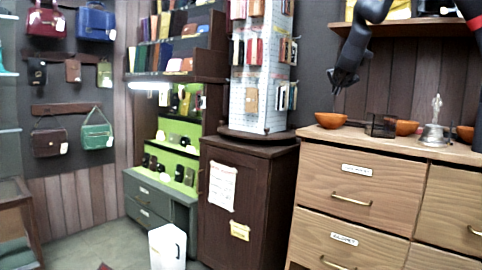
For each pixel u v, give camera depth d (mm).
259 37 1117
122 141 1831
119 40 1697
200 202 1317
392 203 717
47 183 1462
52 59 1373
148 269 1356
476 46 820
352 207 800
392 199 716
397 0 898
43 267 1162
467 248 584
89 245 1519
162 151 1731
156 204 1533
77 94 1534
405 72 1007
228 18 1236
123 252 1486
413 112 1003
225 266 1254
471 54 835
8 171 1283
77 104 1527
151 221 1596
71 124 1532
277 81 1142
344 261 828
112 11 1617
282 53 1074
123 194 1893
